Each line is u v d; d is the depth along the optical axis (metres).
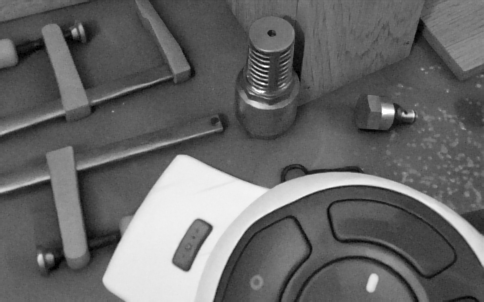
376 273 0.198
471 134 0.800
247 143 0.772
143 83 0.793
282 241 0.205
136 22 0.861
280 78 0.714
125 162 0.748
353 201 0.208
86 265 0.681
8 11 0.836
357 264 0.199
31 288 0.665
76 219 0.682
